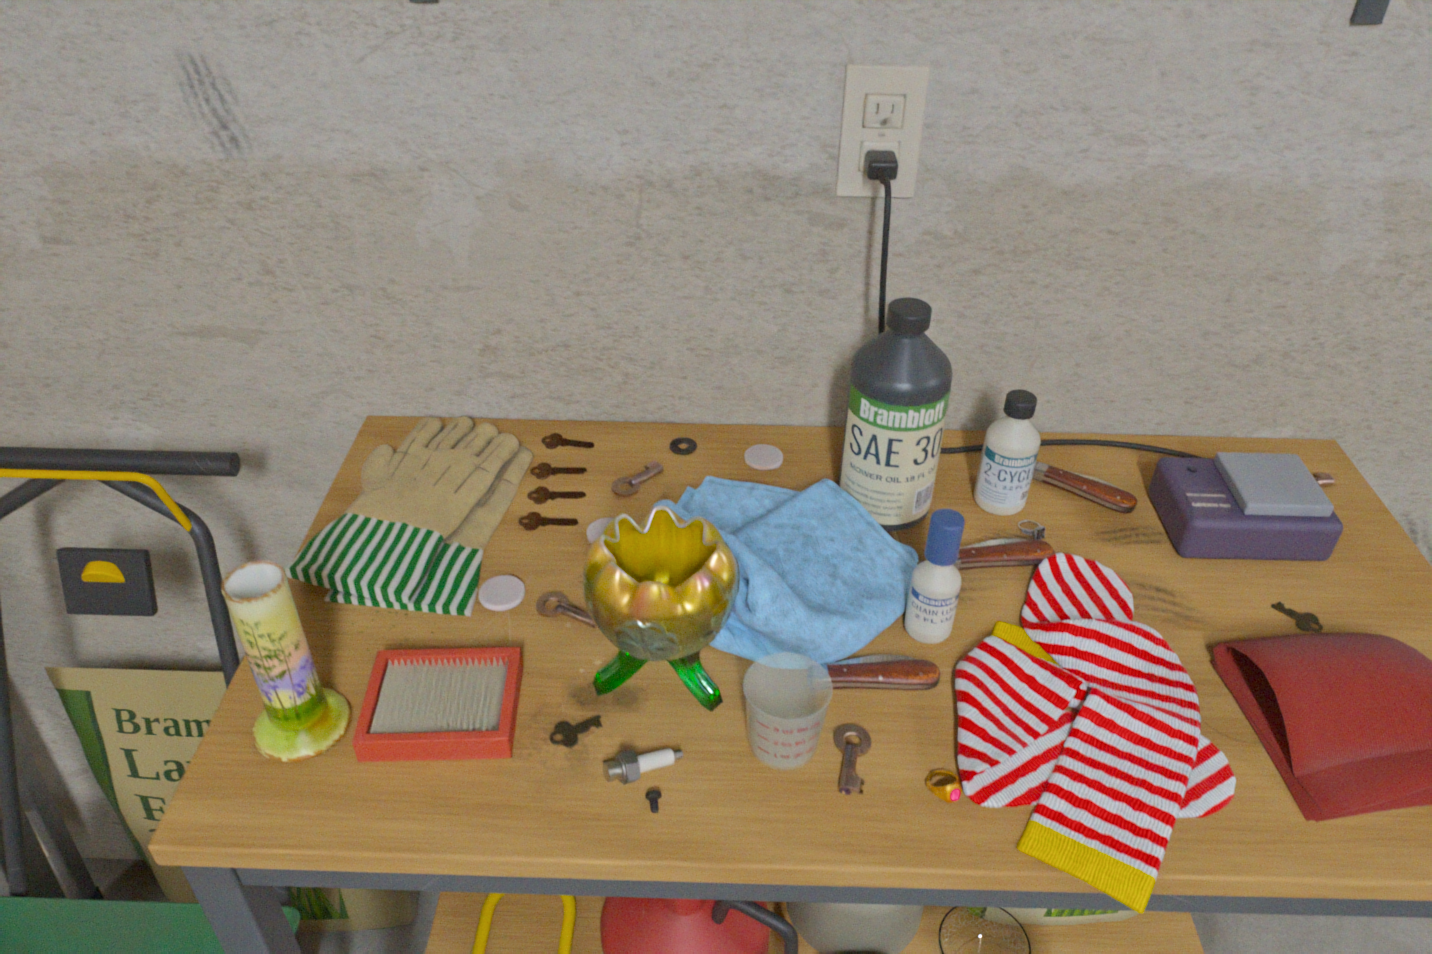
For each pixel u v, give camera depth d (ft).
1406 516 3.792
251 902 2.461
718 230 3.185
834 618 2.597
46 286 3.350
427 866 2.270
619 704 2.580
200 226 3.214
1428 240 3.150
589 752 2.472
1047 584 2.924
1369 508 3.247
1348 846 2.298
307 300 3.361
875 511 3.071
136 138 3.050
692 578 2.325
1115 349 3.403
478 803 2.356
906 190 3.077
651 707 2.582
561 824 2.316
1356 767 2.441
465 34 2.856
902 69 2.869
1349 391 3.478
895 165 2.915
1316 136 2.969
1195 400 3.513
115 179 3.127
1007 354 3.423
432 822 2.315
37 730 4.710
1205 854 2.279
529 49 2.876
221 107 2.990
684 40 2.853
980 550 2.980
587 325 3.393
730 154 3.042
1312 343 3.372
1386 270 3.212
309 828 2.298
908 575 2.888
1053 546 3.083
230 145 3.057
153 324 3.426
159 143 3.058
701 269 3.265
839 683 2.607
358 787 2.384
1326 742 2.444
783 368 3.475
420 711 2.518
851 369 2.927
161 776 4.280
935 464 3.043
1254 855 2.278
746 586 2.566
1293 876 2.239
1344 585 2.967
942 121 2.970
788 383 3.510
